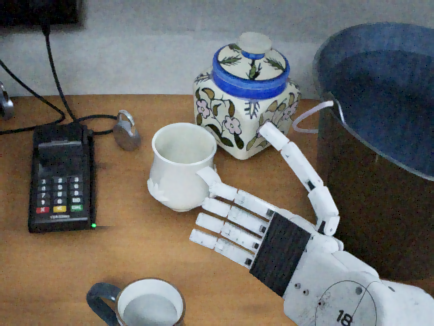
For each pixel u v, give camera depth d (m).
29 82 0.973
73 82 0.978
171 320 0.734
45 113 0.967
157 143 0.799
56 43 0.908
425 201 0.639
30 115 0.964
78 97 0.990
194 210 0.865
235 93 0.833
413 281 0.816
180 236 0.840
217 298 0.790
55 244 0.827
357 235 0.764
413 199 0.645
